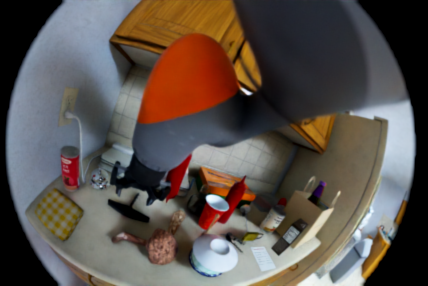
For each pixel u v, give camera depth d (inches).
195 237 12.87
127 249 7.34
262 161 34.20
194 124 5.46
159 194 11.46
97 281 4.12
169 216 14.60
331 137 25.20
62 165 7.06
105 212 9.56
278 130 31.45
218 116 5.56
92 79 10.77
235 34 12.68
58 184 6.98
